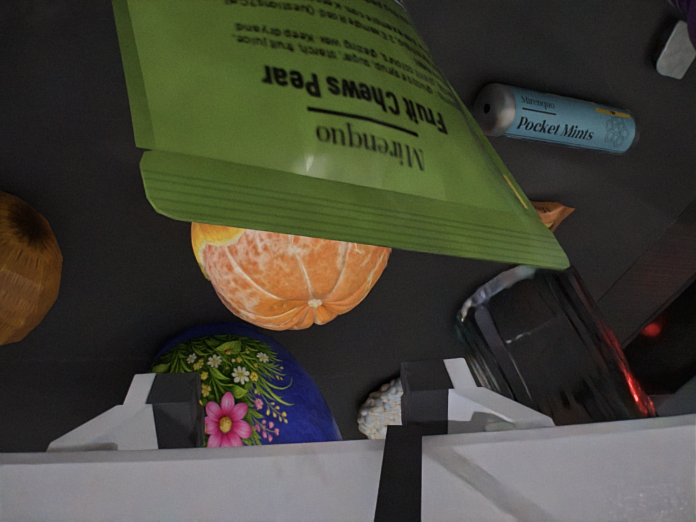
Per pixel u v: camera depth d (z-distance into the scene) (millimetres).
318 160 154
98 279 340
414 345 476
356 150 160
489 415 159
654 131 392
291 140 152
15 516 115
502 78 328
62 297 341
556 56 329
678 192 445
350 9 181
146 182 126
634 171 413
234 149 144
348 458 129
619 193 425
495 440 133
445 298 447
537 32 315
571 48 328
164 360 369
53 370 379
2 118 262
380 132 165
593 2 312
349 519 115
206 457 131
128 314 365
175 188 129
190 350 366
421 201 166
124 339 379
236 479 124
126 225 322
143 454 132
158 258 343
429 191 169
